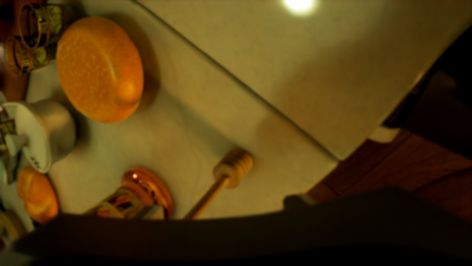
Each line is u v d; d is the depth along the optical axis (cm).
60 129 29.9
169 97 22.3
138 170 24.6
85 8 30.1
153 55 23.3
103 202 21.7
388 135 50.5
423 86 44.6
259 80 16.6
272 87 15.9
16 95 44.6
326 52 13.4
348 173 69.4
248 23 17.0
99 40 22.2
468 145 39.4
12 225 54.2
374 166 62.7
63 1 33.4
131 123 25.9
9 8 43.6
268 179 15.9
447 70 41.8
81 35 23.7
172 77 21.9
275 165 15.6
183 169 21.4
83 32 23.6
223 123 18.6
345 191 69.0
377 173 61.6
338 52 12.9
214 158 19.2
